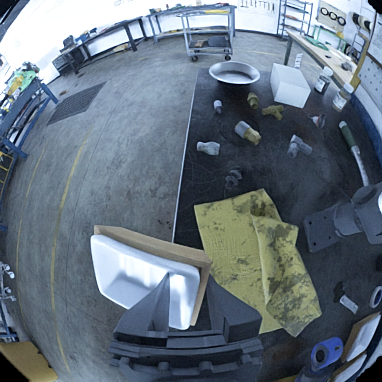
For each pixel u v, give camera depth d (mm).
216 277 226
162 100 1747
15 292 946
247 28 2688
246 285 214
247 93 376
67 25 1949
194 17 2588
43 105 2146
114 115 1789
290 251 211
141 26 2706
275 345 153
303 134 306
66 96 2575
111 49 3444
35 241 1261
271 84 376
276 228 232
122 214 1254
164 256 123
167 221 1186
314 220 225
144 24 2756
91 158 1559
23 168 1888
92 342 774
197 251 142
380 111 203
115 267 152
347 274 174
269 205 249
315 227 220
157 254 125
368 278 147
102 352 727
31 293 973
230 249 241
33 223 1365
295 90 296
